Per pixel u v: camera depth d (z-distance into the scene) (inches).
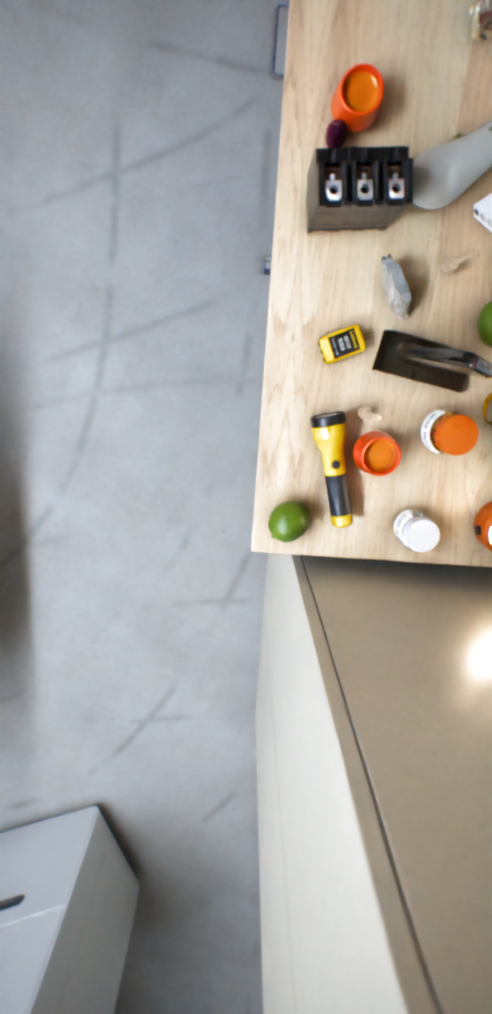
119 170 64.28
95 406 70.53
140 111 62.81
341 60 30.88
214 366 69.22
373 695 24.10
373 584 37.08
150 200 65.00
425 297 33.72
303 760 29.30
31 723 81.01
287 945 30.17
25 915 67.81
